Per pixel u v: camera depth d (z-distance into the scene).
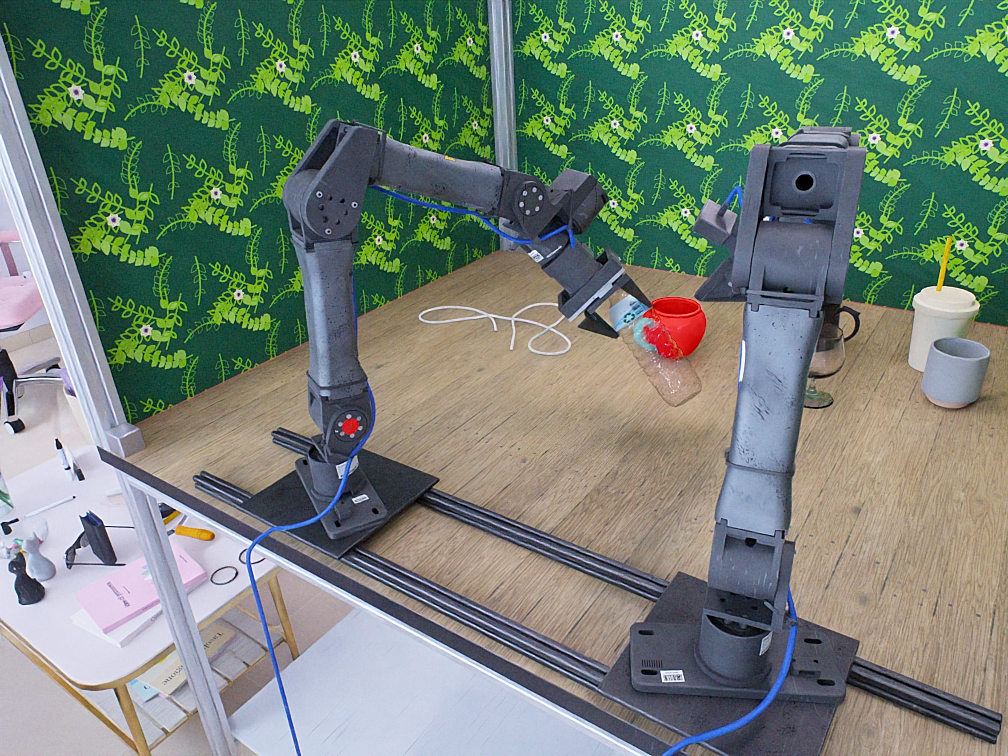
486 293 1.679
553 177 1.820
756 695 0.667
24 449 2.959
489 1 1.685
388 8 1.455
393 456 1.100
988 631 0.758
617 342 1.415
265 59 1.259
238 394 1.299
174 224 1.193
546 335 1.459
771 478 0.624
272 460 1.106
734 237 0.897
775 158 0.609
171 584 1.304
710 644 0.672
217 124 1.215
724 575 0.646
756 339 0.613
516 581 0.855
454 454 1.097
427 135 1.628
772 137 1.491
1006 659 0.726
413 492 0.973
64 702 1.859
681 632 0.729
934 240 1.399
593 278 0.983
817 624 0.742
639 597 0.823
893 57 1.321
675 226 1.688
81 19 1.015
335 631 1.720
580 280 0.989
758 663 0.666
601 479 1.024
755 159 0.605
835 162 0.593
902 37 1.301
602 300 0.990
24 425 3.074
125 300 1.156
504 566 0.878
